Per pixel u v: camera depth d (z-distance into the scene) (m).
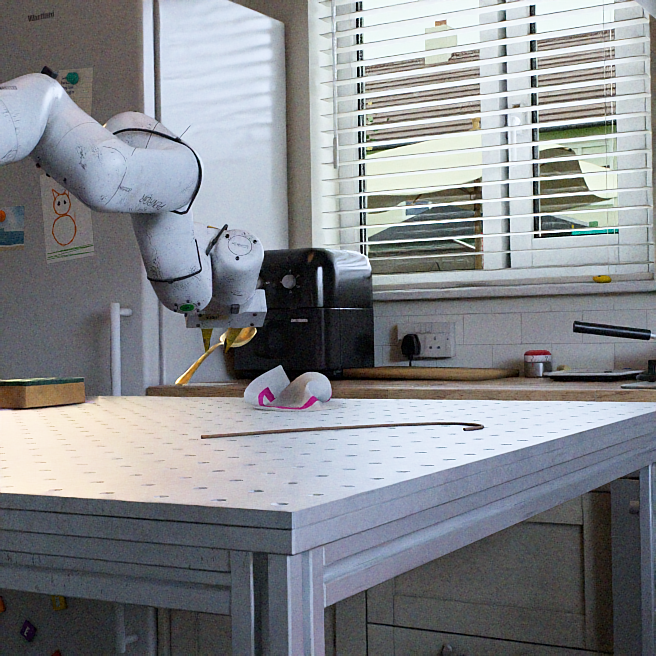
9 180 2.793
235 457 1.136
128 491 0.892
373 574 0.901
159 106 2.644
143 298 2.588
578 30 2.765
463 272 3.021
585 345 2.701
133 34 2.598
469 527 1.074
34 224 2.752
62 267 2.708
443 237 2.918
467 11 2.896
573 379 2.515
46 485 0.938
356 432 1.390
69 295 2.697
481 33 2.993
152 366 2.602
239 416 1.704
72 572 0.887
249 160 2.947
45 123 1.302
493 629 2.202
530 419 1.544
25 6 2.764
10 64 2.790
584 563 2.112
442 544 1.019
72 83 2.684
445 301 2.888
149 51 2.613
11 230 2.789
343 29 3.199
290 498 0.838
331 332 2.678
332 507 0.823
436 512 1.009
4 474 1.021
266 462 1.079
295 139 3.108
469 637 2.227
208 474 0.993
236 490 0.887
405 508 0.930
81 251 2.677
